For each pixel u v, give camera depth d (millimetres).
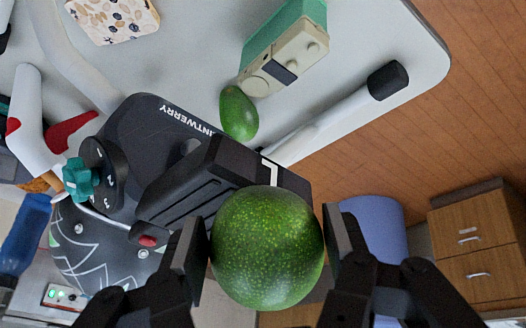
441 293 112
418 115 1614
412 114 1611
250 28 437
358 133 1747
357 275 123
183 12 425
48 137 501
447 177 2013
